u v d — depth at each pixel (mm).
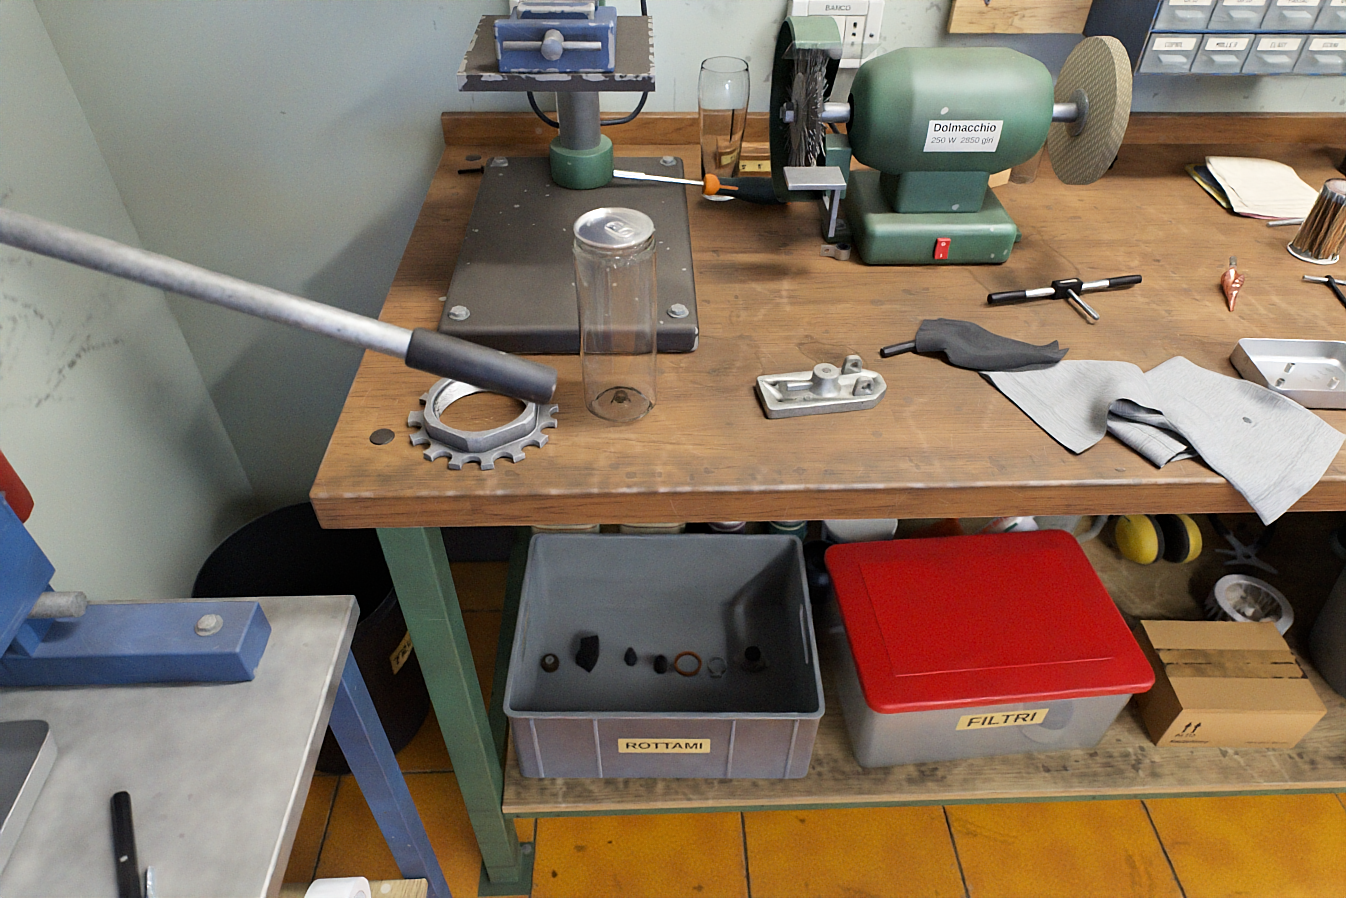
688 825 1408
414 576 839
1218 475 728
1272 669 1233
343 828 1396
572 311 839
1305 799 1456
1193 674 1225
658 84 1173
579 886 1335
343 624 724
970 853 1381
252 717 659
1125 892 1340
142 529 1292
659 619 1398
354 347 1441
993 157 905
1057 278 960
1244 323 899
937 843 1392
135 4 1083
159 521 1337
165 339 1361
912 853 1380
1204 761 1235
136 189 1244
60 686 676
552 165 1030
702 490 709
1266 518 724
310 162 1227
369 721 838
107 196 1219
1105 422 745
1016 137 886
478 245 931
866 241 953
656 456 735
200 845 588
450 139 1193
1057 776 1215
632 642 1364
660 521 731
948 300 923
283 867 594
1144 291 942
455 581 1772
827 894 1332
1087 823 1420
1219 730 1220
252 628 679
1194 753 1244
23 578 623
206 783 620
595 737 1121
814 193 977
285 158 1222
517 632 1177
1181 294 939
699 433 758
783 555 1336
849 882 1345
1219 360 850
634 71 753
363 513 711
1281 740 1237
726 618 1401
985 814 1428
